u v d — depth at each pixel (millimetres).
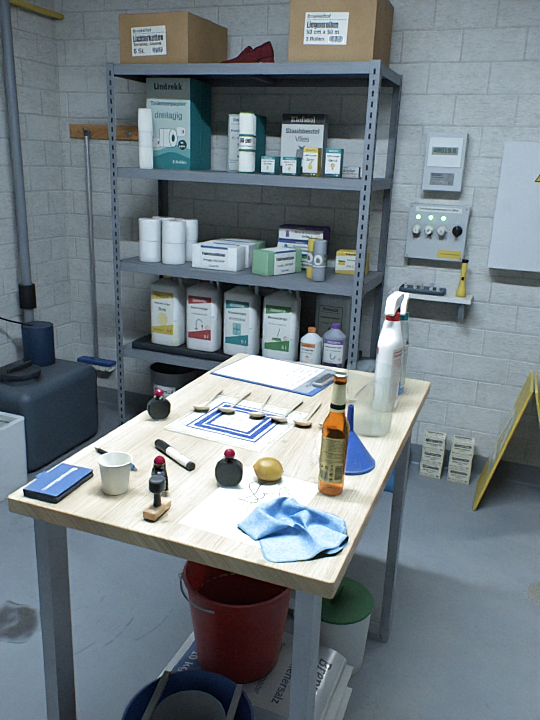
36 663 1908
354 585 1970
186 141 2958
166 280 3150
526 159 2643
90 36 3309
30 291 3273
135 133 3342
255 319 3038
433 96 2805
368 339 3192
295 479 1245
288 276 2841
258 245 3097
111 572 2325
